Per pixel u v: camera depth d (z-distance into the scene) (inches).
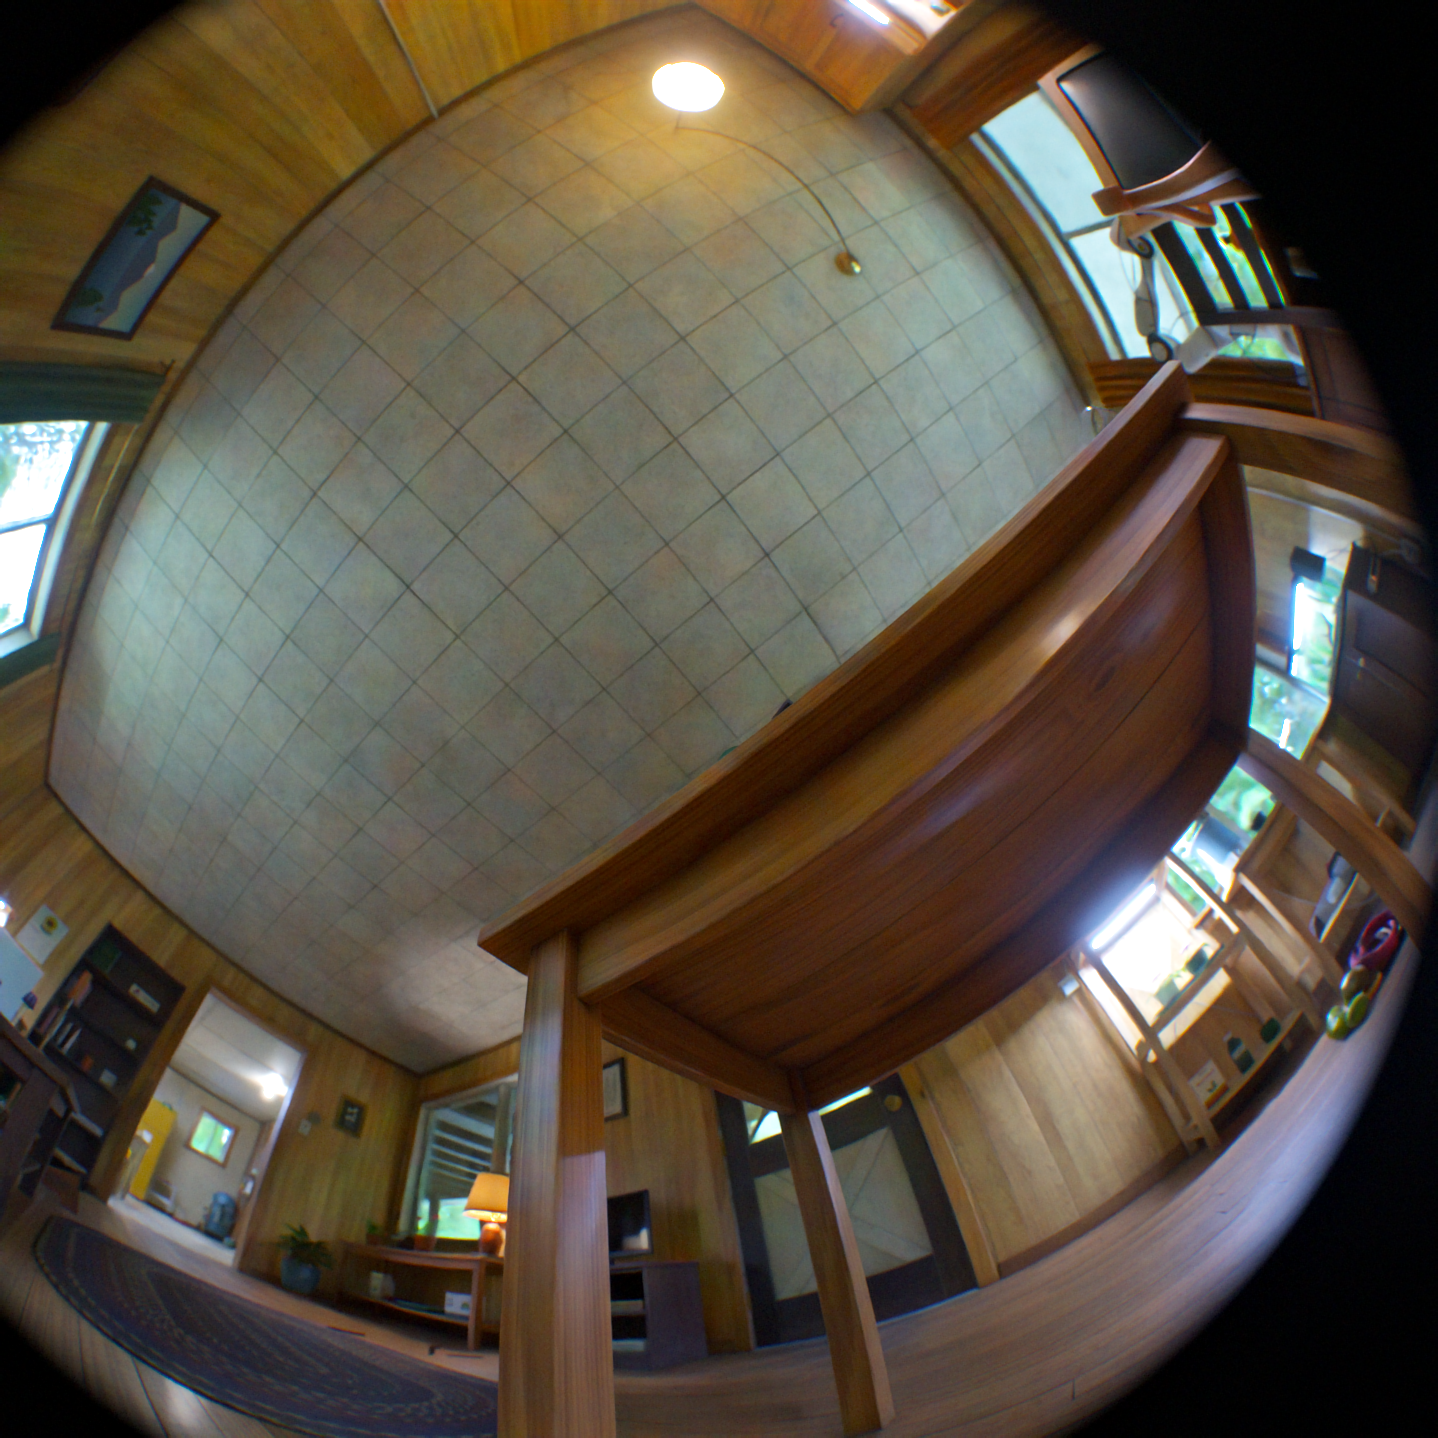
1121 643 15.61
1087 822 20.49
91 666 76.93
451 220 48.79
